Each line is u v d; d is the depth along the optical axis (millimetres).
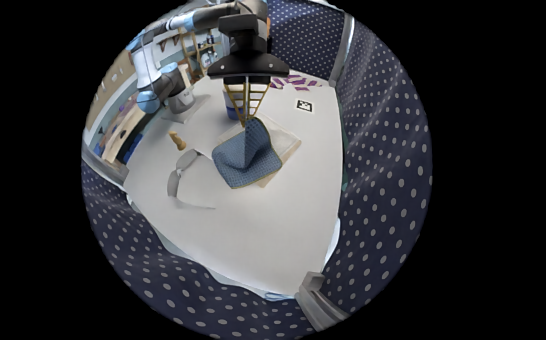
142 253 129
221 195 289
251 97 463
